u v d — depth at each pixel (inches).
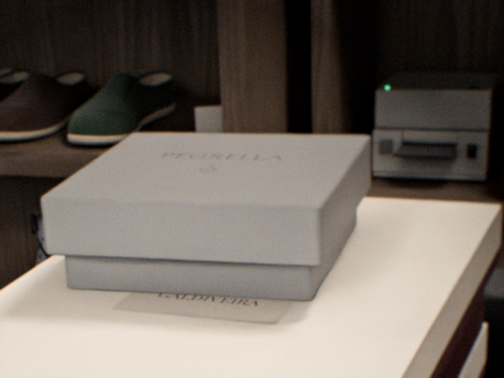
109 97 76.68
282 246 13.71
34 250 98.14
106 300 14.53
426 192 74.83
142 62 88.47
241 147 16.07
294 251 13.69
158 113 81.12
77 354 13.06
